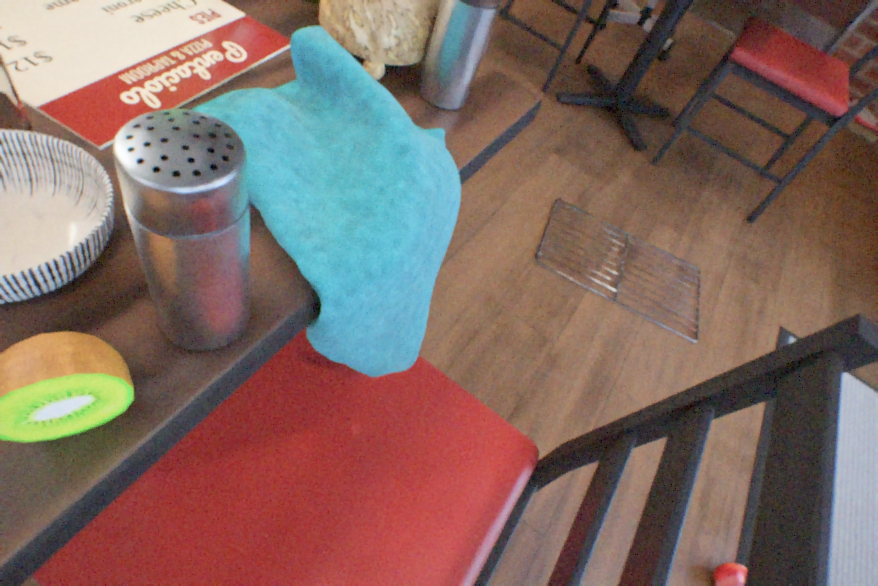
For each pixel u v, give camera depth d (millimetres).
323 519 504
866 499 1289
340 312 331
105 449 242
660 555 325
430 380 625
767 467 309
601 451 522
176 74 407
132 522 461
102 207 296
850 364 327
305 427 552
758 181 2118
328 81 381
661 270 1616
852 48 2761
